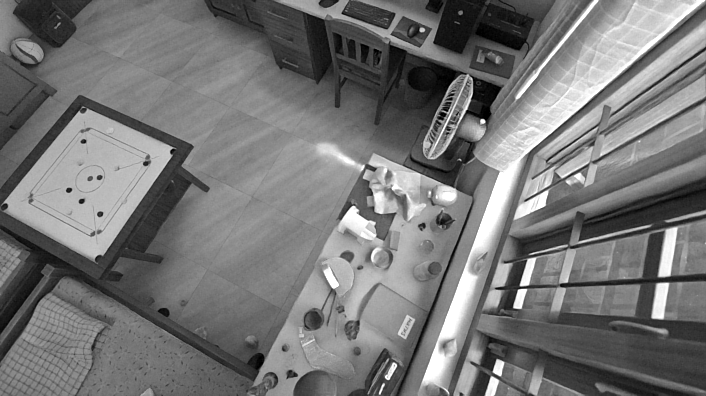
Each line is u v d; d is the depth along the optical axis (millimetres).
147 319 1667
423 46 1750
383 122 2453
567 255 765
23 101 2338
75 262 1534
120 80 2579
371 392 1028
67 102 2511
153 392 1475
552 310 725
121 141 1771
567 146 1118
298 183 2289
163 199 2039
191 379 1500
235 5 2493
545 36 845
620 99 867
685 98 739
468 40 1765
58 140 1773
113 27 2762
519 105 832
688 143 533
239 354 1929
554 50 629
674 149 558
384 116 2470
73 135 1783
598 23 566
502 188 1269
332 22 1686
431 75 2332
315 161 2345
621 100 868
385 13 1802
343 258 1376
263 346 1944
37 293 1565
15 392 1457
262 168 2327
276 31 2161
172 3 2852
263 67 2619
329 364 1237
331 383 910
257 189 2274
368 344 1267
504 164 1068
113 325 1570
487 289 1099
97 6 2844
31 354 1509
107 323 1575
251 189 2274
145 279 2071
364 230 1320
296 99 2519
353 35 1698
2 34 2457
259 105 2501
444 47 1729
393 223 1427
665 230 587
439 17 1819
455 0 1461
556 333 648
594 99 952
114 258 1551
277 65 2626
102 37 2726
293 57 2344
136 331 1567
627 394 486
